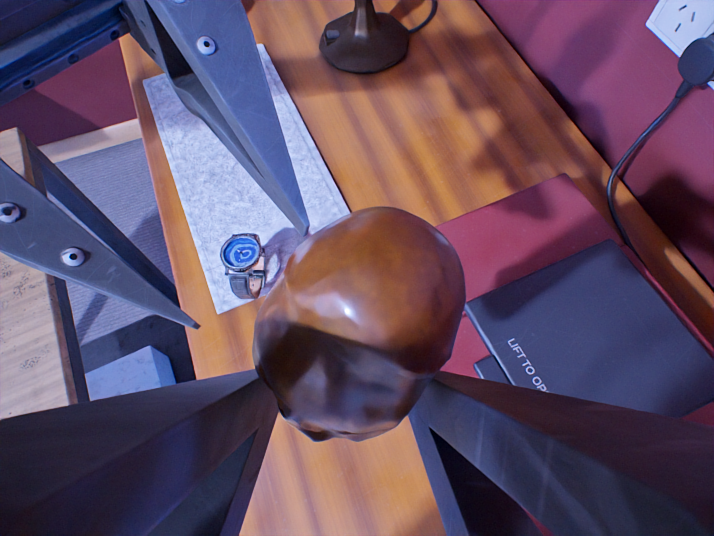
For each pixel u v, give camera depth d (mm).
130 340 1103
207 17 116
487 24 656
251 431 79
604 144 560
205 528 66
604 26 502
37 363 469
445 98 595
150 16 126
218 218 518
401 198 527
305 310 59
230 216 519
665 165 488
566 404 59
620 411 55
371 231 60
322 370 64
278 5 691
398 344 55
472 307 362
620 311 357
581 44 541
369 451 406
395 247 58
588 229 403
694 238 486
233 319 466
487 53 630
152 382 953
